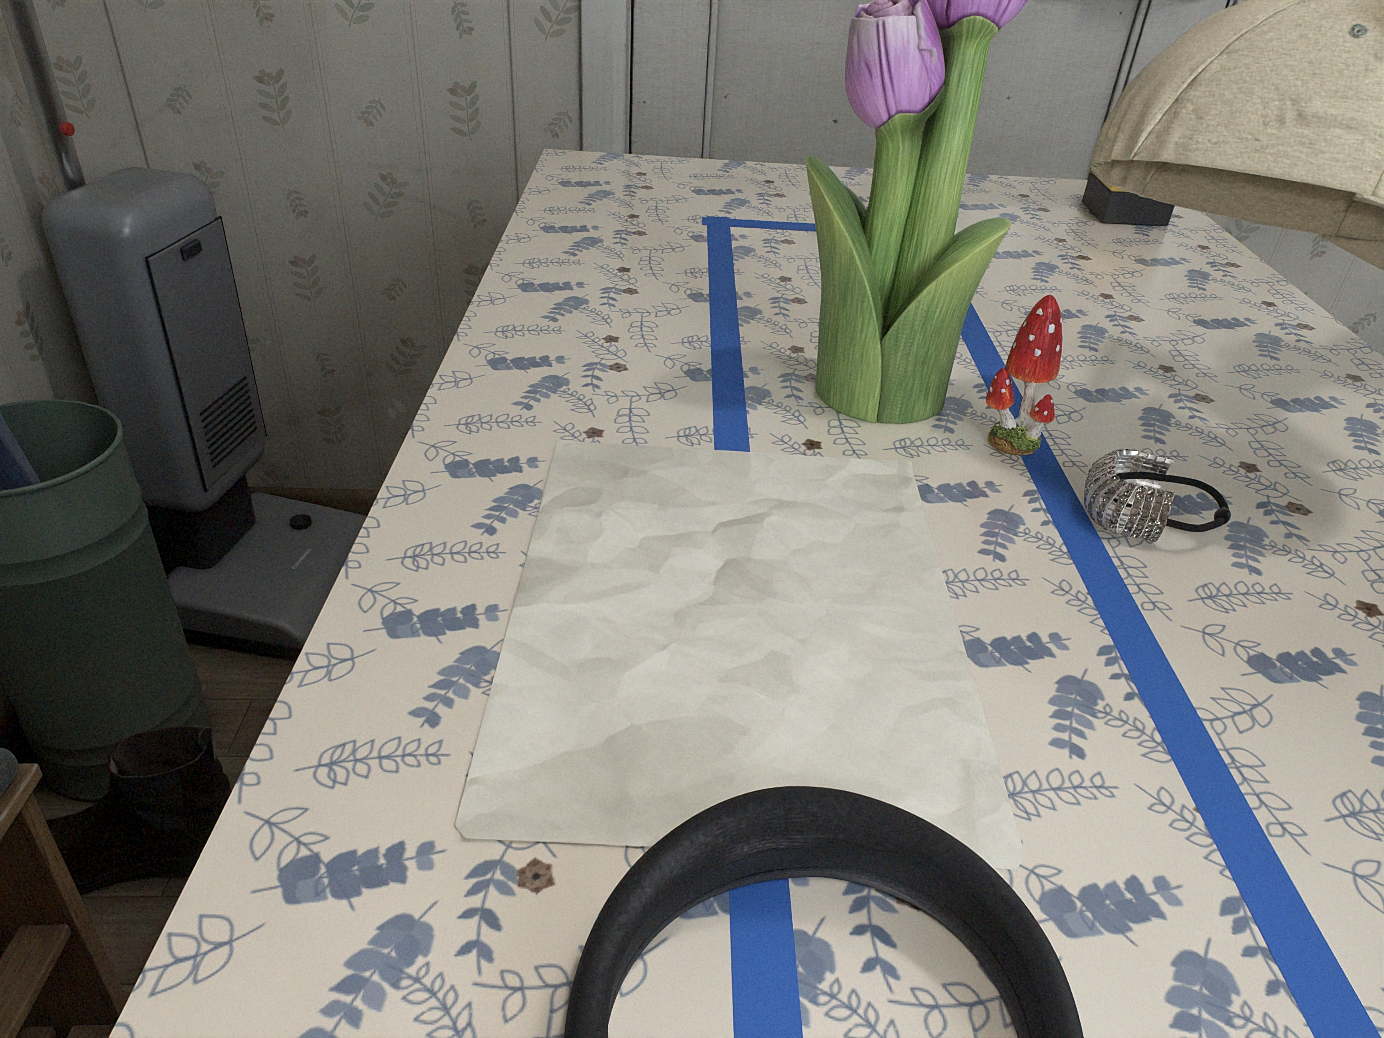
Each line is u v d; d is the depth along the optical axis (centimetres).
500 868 37.3
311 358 167.4
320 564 163.8
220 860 37.0
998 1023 33.6
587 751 41.9
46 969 91.5
